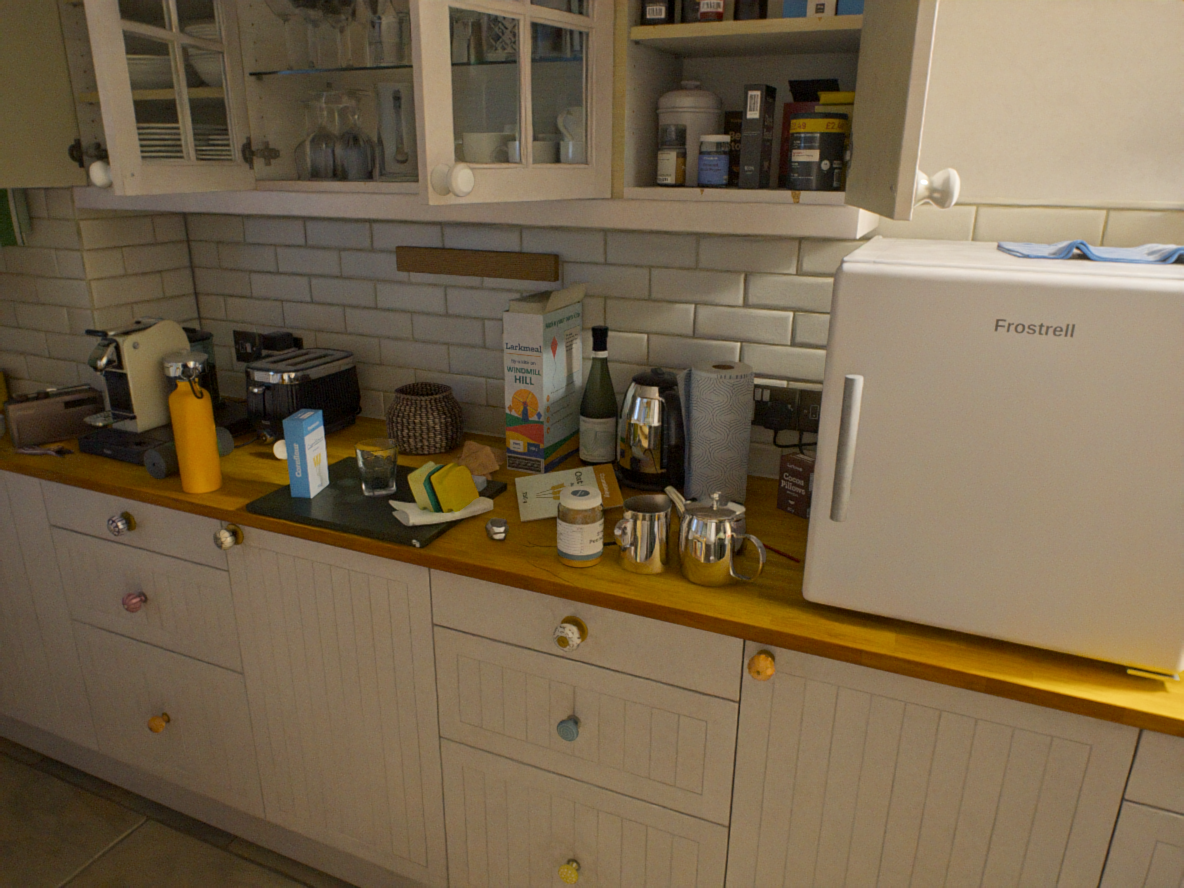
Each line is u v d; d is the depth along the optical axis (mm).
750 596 1263
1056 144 1380
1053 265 1031
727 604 1239
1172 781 1033
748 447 1576
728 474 1558
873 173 1014
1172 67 1289
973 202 1446
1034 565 1053
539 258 1787
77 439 1840
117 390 1858
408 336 2012
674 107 1414
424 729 1548
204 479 1623
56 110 1787
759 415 1709
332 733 1660
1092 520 1010
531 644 1384
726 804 1320
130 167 1333
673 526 1504
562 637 1299
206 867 1908
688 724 1305
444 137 1098
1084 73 1337
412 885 1781
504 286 1867
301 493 1567
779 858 1310
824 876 1286
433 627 1469
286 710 1697
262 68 1669
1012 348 991
